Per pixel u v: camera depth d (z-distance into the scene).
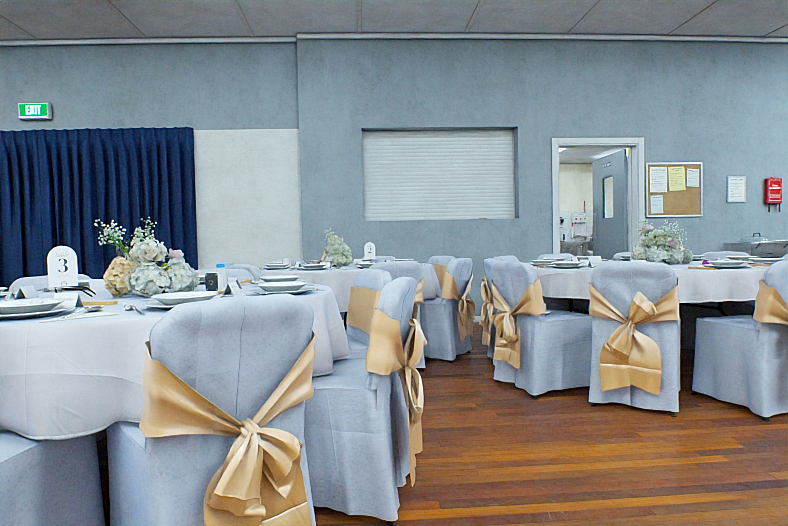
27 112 5.607
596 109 5.930
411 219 6.019
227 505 1.185
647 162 5.989
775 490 1.825
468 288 4.235
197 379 1.218
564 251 7.751
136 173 5.649
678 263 3.534
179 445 1.213
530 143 5.903
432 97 5.820
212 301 1.206
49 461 1.280
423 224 5.871
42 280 2.600
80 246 5.660
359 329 2.545
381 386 1.691
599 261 3.943
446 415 2.749
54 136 5.563
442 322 3.962
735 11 5.283
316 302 1.844
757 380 2.554
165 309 1.519
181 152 5.717
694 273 2.823
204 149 5.800
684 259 3.533
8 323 1.317
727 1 5.055
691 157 6.016
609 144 5.953
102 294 2.142
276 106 5.826
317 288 2.217
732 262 2.913
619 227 6.341
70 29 5.384
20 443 1.242
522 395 3.074
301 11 5.145
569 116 5.916
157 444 1.174
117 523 1.463
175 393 1.152
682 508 1.728
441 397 3.074
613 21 5.515
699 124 6.006
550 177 5.932
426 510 1.768
